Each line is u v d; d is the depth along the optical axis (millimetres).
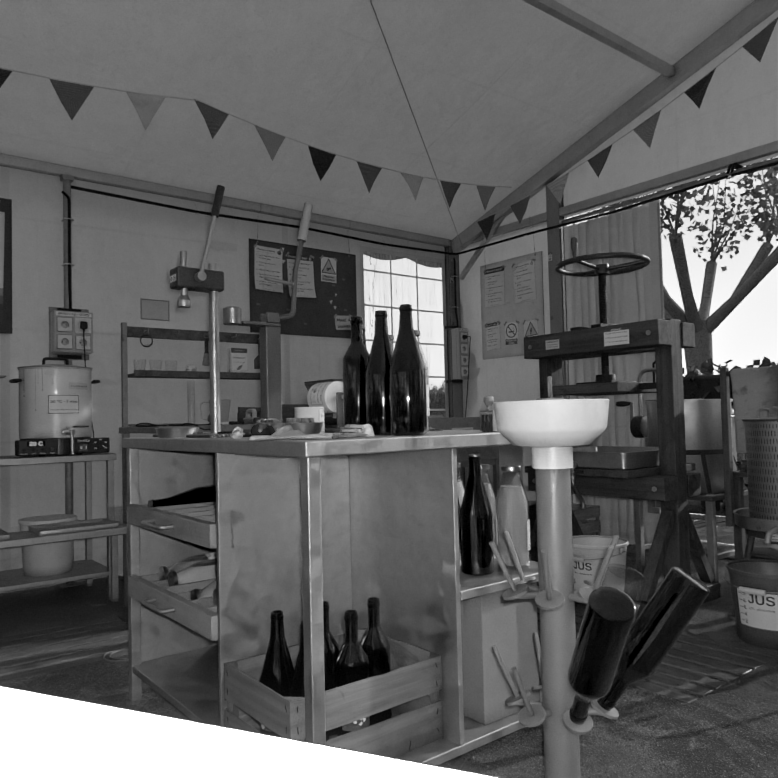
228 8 3137
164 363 4244
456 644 1588
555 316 4927
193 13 3125
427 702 1653
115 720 281
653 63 4045
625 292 4526
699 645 2582
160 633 2228
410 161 4560
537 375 5125
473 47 3716
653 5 3728
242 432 1718
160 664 2163
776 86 3834
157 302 4230
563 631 1339
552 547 1347
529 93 4183
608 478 3190
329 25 3360
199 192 4370
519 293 5234
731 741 1822
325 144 4199
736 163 3938
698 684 2226
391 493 1776
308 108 3863
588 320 4759
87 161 3906
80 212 3981
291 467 1809
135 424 3759
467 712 1726
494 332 5431
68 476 3821
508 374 5355
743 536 3405
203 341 4406
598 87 4284
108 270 4061
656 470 3108
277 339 2066
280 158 4235
